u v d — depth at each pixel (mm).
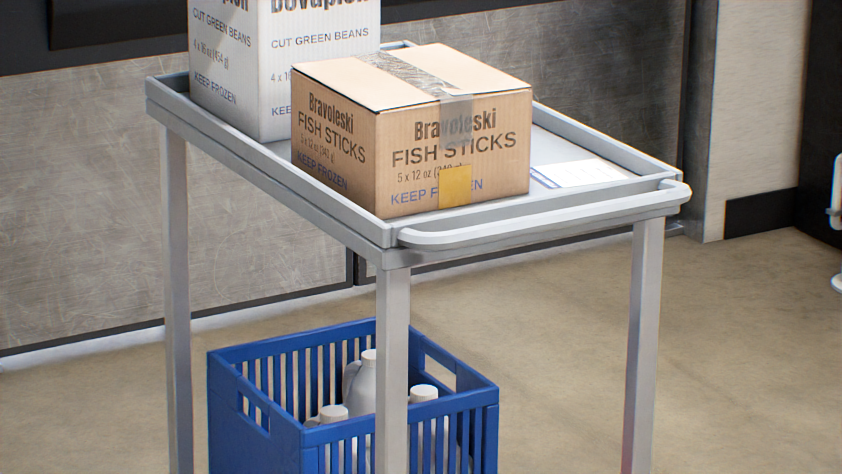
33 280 4374
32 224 4334
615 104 4990
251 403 3385
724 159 5105
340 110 2740
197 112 3043
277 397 3406
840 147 5054
